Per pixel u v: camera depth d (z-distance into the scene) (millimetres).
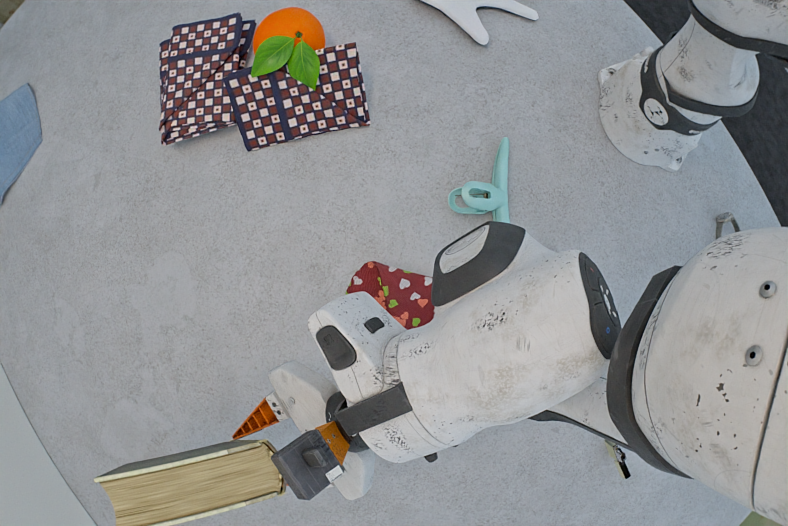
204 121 496
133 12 539
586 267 227
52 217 526
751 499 90
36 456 481
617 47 537
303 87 476
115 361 519
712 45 273
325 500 513
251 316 522
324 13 537
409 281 504
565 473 515
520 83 534
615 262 525
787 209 1288
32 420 513
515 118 532
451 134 531
